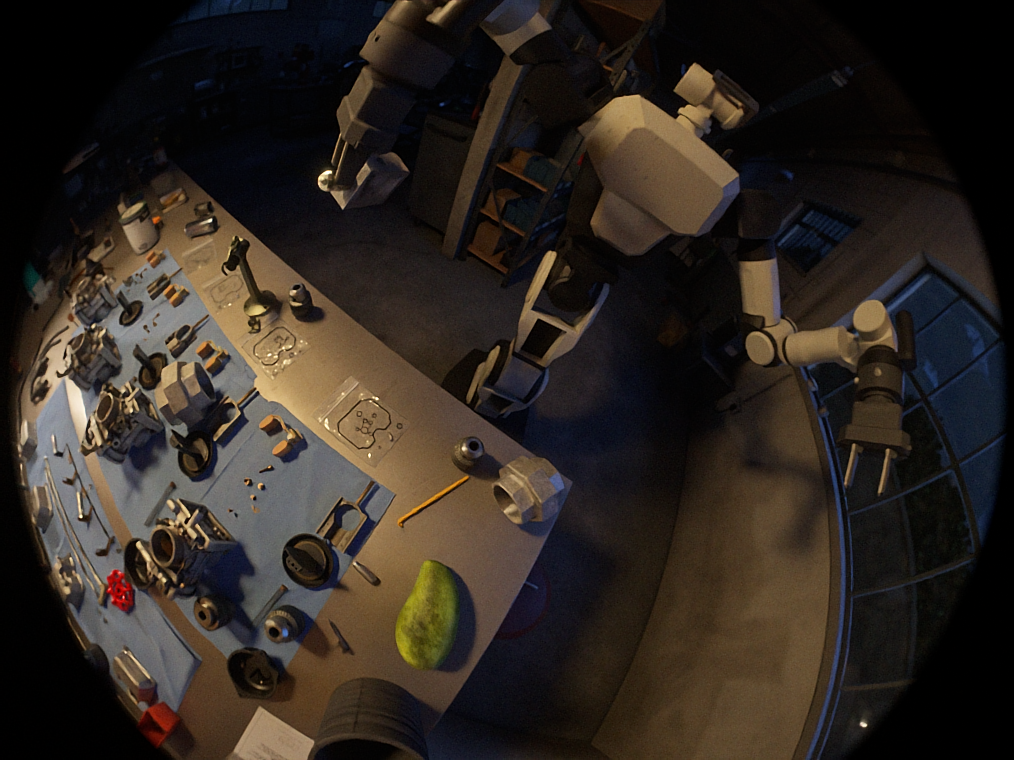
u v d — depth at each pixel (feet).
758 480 3.858
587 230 1.478
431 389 1.473
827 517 2.147
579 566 4.105
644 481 5.460
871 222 2.310
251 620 0.614
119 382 0.632
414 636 0.752
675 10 3.269
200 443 0.819
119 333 0.690
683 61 7.416
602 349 6.980
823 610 1.391
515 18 0.359
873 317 0.590
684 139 0.851
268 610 0.675
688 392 7.781
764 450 4.092
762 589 2.470
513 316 6.321
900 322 0.471
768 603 2.220
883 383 0.528
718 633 2.567
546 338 2.458
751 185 10.513
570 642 3.374
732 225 1.187
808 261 4.750
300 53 4.346
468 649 0.913
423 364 4.883
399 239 6.297
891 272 1.858
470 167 4.566
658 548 4.780
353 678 0.672
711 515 4.458
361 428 1.226
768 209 1.006
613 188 1.163
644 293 9.872
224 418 0.944
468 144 4.372
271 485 0.936
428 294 5.722
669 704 2.152
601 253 1.677
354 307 4.889
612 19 1.811
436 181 5.304
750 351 1.542
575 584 3.924
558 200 6.502
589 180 1.251
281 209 5.408
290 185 6.023
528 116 4.115
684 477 5.963
